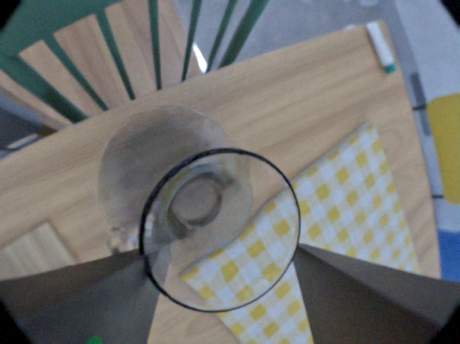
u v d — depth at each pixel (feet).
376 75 1.467
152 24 1.007
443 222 5.631
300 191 1.240
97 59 3.041
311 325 0.282
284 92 1.235
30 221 0.871
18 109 1.055
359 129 1.397
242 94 1.156
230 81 1.133
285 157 1.255
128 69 3.187
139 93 3.255
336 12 4.368
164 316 1.073
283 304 1.247
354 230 1.397
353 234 1.397
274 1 3.897
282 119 1.238
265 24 3.857
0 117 0.942
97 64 3.046
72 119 1.367
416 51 4.370
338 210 1.335
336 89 1.353
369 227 1.444
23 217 0.861
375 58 1.461
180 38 3.404
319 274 0.266
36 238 0.850
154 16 0.958
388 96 1.513
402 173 1.594
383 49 1.400
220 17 3.591
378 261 1.497
